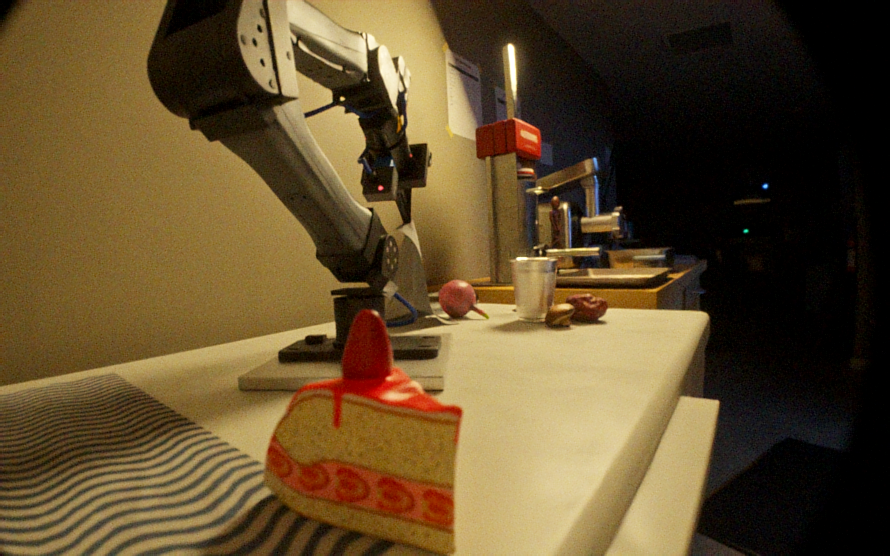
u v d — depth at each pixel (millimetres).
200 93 276
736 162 5635
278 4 281
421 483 169
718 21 1861
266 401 378
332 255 453
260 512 204
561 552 165
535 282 685
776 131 3875
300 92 908
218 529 189
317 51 377
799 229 5406
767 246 5619
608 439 261
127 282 659
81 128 597
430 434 167
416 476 169
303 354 470
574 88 2254
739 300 5243
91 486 226
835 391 2219
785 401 2232
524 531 179
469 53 1428
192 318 742
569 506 195
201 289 754
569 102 2185
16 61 515
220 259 781
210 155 761
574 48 2263
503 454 254
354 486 183
